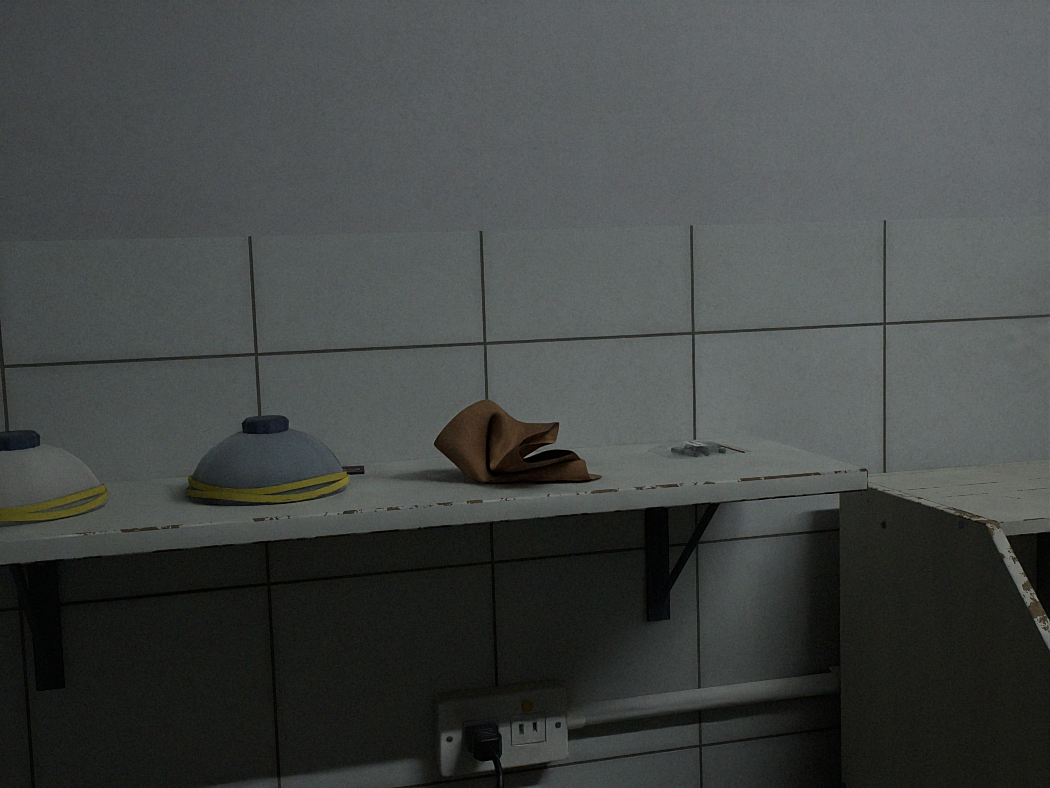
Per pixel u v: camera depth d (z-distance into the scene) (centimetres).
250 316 102.1
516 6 105.7
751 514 115.8
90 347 99.2
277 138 101.6
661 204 110.8
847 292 116.1
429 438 107.1
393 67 103.5
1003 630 91.3
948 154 117.8
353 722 107.8
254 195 101.6
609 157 109.1
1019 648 89.6
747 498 92.7
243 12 100.0
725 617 116.1
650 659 114.5
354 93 102.9
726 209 112.5
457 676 109.8
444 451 94.1
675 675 115.3
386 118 103.7
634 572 113.3
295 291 102.9
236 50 100.1
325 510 85.4
